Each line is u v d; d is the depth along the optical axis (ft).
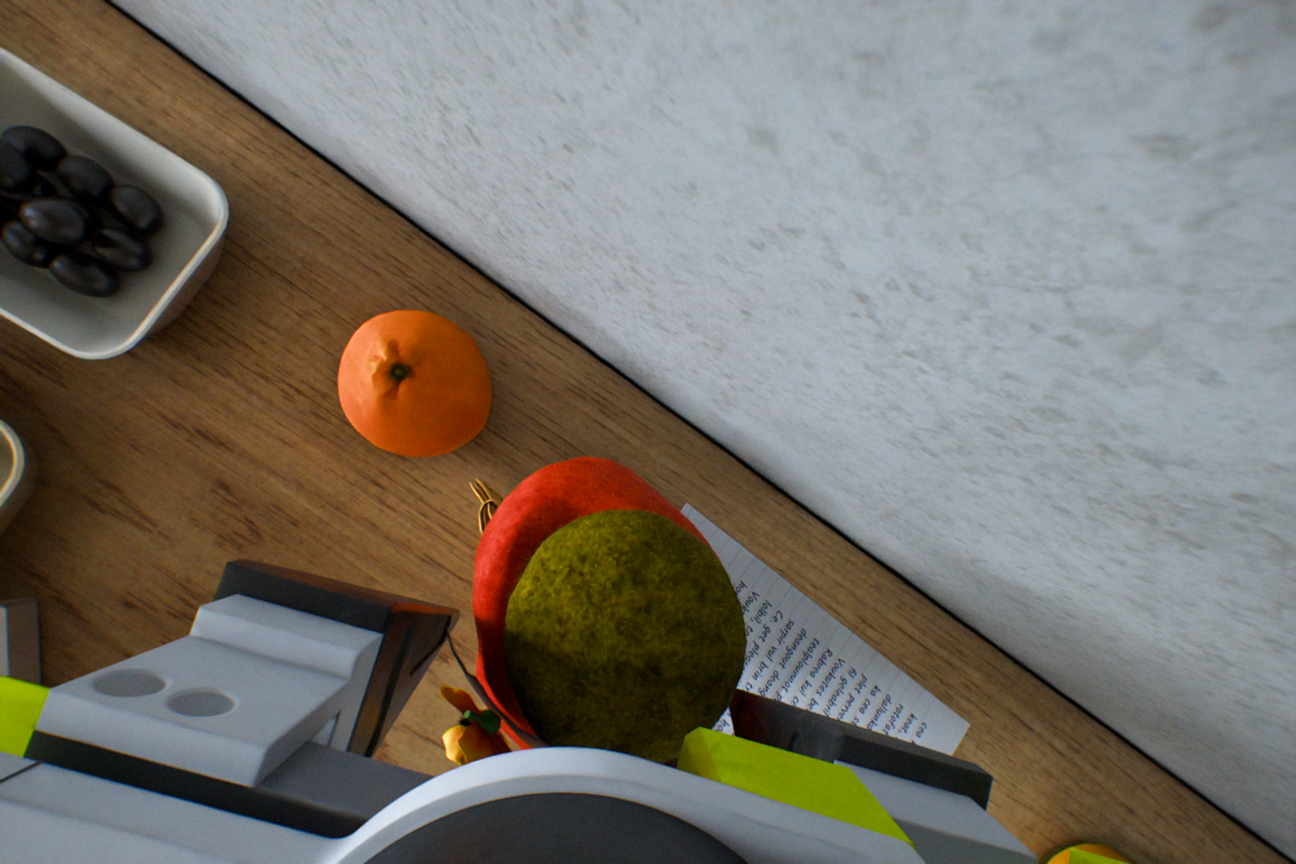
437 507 0.798
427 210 0.740
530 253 0.630
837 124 0.231
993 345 0.290
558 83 0.323
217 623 0.246
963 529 0.548
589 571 0.393
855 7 0.186
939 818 0.250
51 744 0.181
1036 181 0.200
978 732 0.884
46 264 0.700
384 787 0.203
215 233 0.694
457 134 0.471
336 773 0.203
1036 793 0.889
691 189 0.333
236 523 0.760
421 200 0.716
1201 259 0.189
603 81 0.297
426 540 0.793
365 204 0.819
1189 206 0.177
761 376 0.525
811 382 0.468
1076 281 0.226
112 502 0.742
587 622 0.379
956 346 0.309
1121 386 0.260
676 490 0.848
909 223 0.253
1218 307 0.199
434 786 0.169
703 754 0.207
